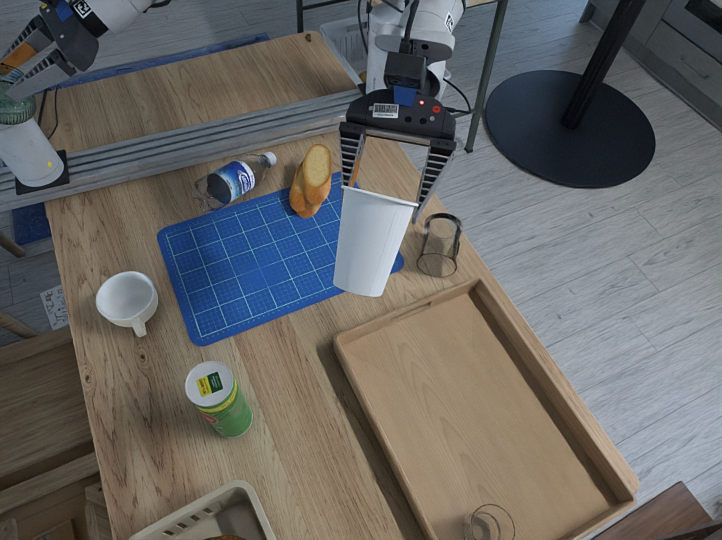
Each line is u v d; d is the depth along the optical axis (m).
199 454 0.784
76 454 1.478
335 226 1.032
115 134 1.147
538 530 0.744
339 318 0.923
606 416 1.621
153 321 0.902
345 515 0.748
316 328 0.910
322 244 1.007
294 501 0.755
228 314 0.914
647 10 2.449
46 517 1.387
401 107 0.574
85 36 0.712
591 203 2.110
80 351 0.865
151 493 0.751
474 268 0.996
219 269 0.964
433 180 0.568
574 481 0.783
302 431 0.811
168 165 1.082
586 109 2.217
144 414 0.813
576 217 2.065
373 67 1.103
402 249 1.013
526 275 1.900
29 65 2.412
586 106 2.196
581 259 1.952
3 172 1.020
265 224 1.027
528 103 2.387
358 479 0.776
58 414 1.477
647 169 2.234
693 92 2.446
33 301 1.744
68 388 1.526
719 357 1.753
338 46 2.358
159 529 0.661
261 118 1.139
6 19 2.596
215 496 0.680
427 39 0.532
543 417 0.836
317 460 0.788
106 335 0.883
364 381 0.855
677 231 2.051
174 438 0.796
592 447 0.785
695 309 1.854
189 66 1.290
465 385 0.860
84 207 1.032
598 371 1.704
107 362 0.857
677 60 2.402
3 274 1.795
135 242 0.991
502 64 2.594
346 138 0.579
